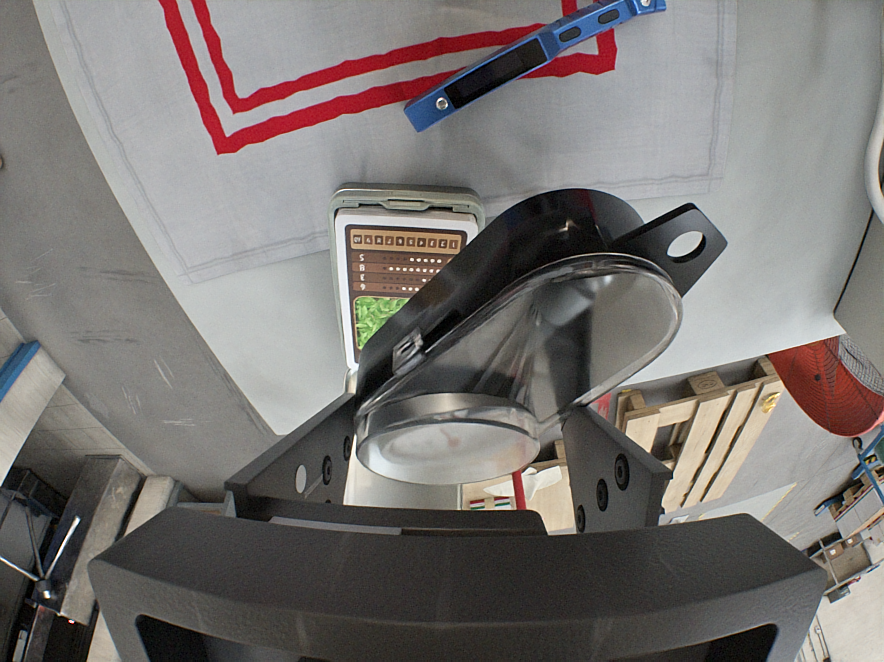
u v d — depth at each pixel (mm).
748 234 206
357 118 164
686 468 1864
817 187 184
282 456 78
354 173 181
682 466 1843
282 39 139
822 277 227
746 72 148
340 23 138
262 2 129
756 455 2176
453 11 137
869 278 203
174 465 1984
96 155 161
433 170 181
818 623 4018
